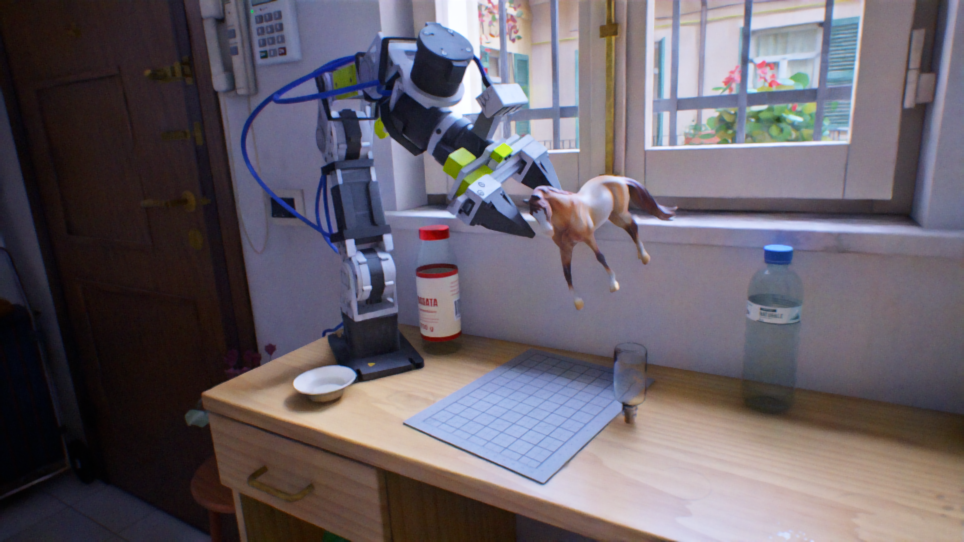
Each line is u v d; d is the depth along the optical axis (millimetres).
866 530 493
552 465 608
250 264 1313
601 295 879
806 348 746
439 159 623
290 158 1163
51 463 1944
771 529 501
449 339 931
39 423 1906
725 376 804
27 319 1853
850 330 715
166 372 1606
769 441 637
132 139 1414
